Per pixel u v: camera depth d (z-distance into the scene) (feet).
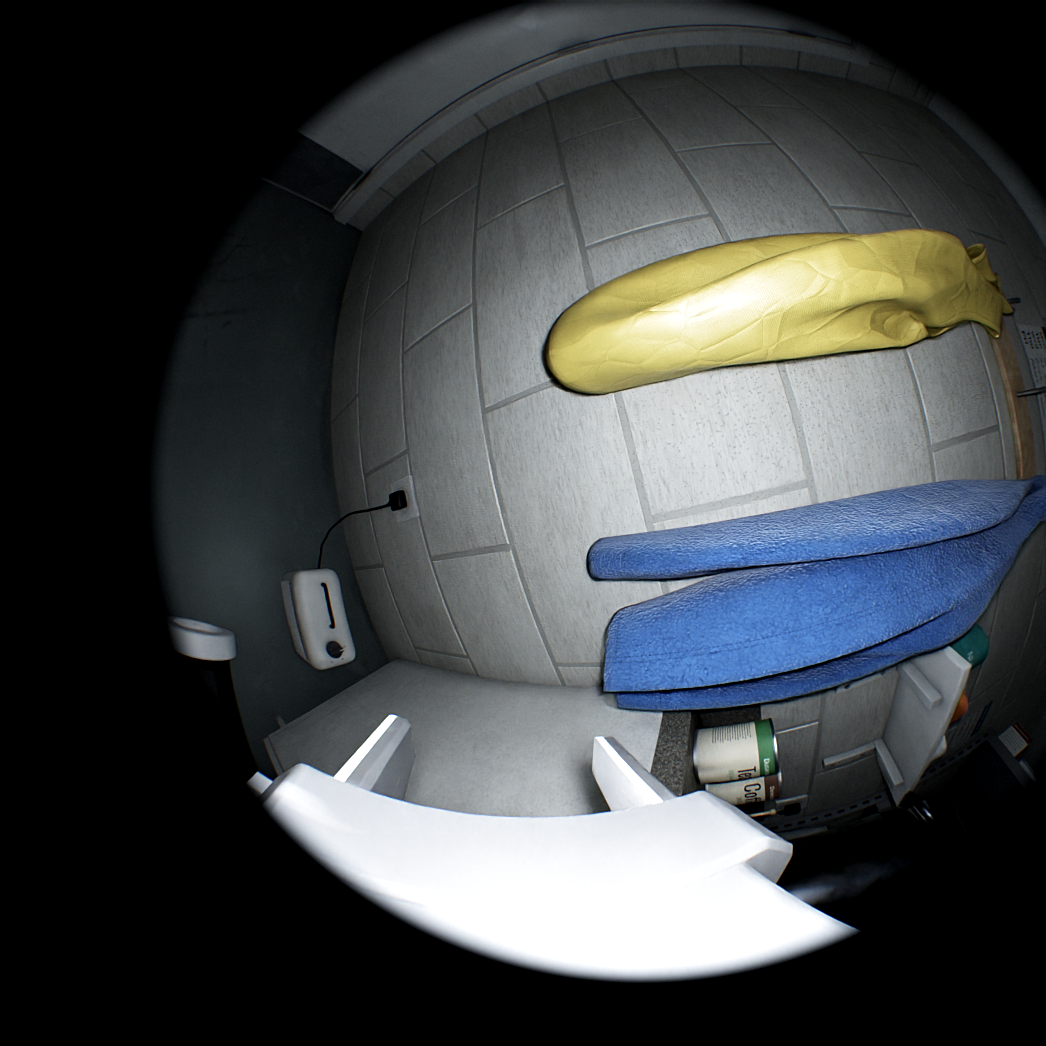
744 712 1.206
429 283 1.488
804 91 0.727
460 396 1.458
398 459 1.604
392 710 1.081
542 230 1.301
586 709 1.216
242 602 0.650
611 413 1.300
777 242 0.782
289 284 1.034
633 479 1.306
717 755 0.887
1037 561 0.771
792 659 0.695
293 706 0.715
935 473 1.016
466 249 1.412
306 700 0.868
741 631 0.801
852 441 1.106
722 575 1.058
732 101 0.927
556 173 1.254
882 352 1.032
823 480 1.146
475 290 1.413
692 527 1.143
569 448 1.348
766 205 1.057
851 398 1.091
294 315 1.223
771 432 1.178
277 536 1.151
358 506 1.770
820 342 0.758
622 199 1.199
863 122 0.687
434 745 0.868
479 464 1.455
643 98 1.051
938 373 0.961
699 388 1.221
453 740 0.934
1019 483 0.600
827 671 0.827
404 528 1.634
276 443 1.220
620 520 1.327
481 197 1.375
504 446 1.416
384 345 1.607
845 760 1.094
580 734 1.030
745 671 0.715
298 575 1.003
